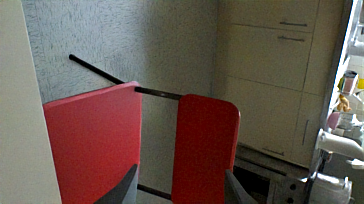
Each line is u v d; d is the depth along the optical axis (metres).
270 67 2.090
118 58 1.529
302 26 1.880
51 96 1.258
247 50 2.149
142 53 1.673
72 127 0.821
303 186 2.078
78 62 1.234
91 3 1.314
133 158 1.084
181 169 0.993
